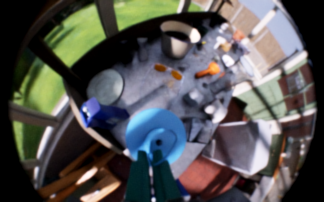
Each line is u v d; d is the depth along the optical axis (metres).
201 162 1.116
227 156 0.688
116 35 0.269
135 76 0.346
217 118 0.292
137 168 0.063
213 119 0.310
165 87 0.352
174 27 0.345
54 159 0.327
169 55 0.379
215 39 0.531
